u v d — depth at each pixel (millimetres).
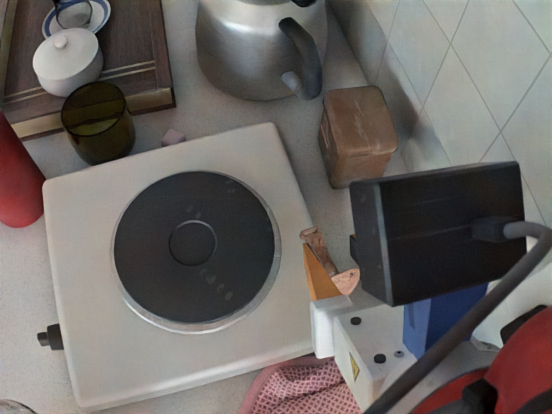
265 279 464
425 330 199
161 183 500
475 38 393
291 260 484
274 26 541
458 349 199
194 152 530
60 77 563
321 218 575
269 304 464
